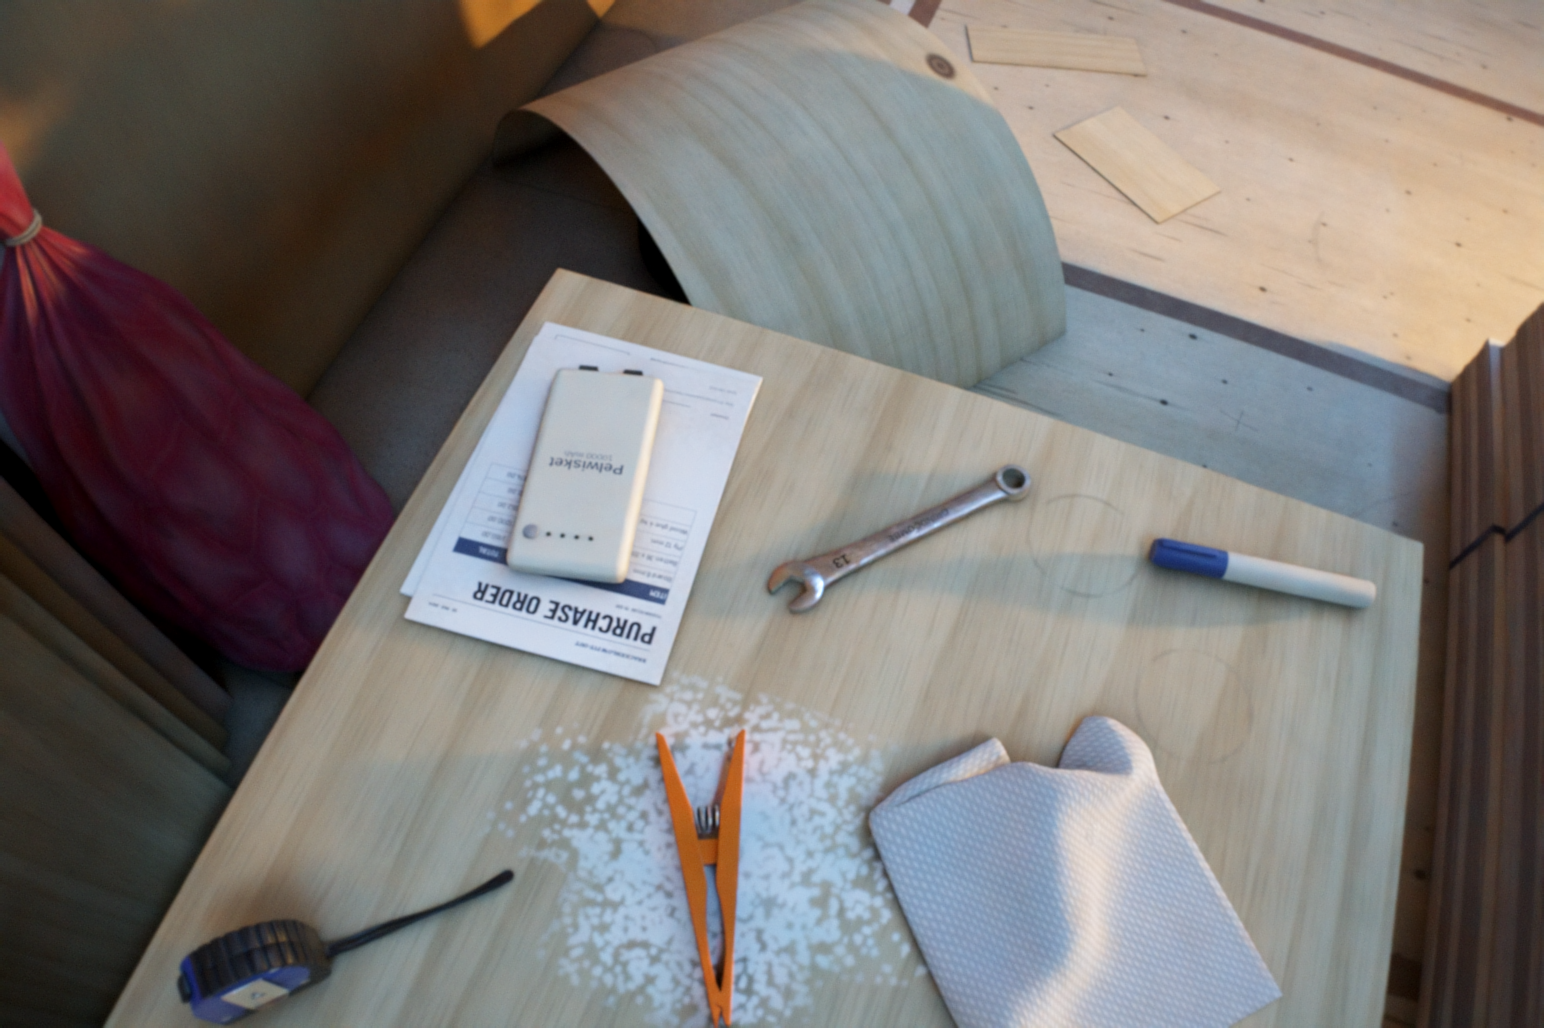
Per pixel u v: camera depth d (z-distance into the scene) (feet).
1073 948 1.668
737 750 1.847
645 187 4.487
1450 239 6.017
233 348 3.574
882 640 2.018
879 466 2.214
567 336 2.344
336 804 1.809
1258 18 7.077
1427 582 4.786
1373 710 1.977
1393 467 5.118
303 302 4.857
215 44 3.958
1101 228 5.855
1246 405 5.267
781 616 2.034
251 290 4.522
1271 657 2.028
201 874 1.730
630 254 5.593
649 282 5.497
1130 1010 1.685
